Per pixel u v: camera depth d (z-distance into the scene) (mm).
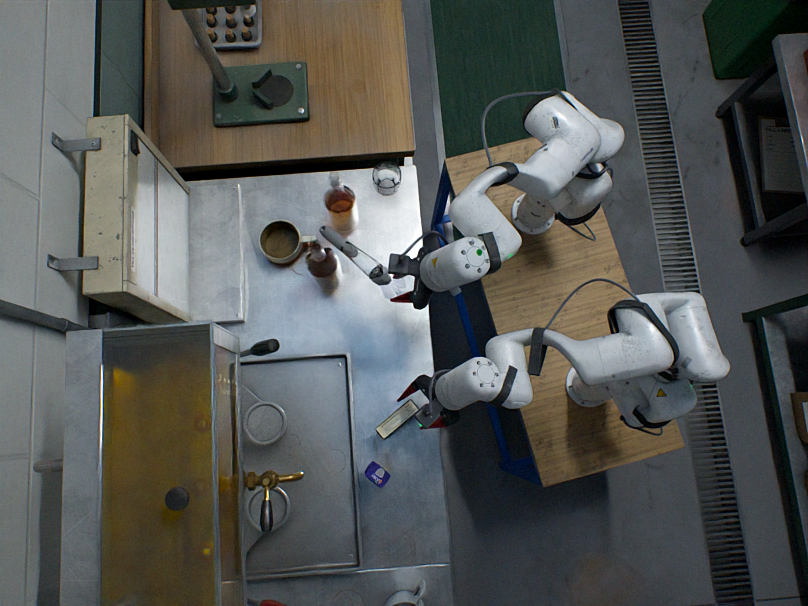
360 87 1704
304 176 1653
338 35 1735
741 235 2523
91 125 1226
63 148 1213
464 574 2265
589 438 1698
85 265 1167
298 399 1531
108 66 1467
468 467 2340
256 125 1681
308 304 1585
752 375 2411
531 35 2693
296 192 1644
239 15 1741
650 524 2302
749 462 2347
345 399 1533
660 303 1129
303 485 1492
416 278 1204
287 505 1409
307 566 1456
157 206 1370
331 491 1490
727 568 2376
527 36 2691
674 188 2620
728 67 2559
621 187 2561
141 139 1295
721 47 2579
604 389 1510
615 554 2281
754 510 2313
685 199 2552
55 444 1113
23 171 1075
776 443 2361
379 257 1610
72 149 1213
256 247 1614
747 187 2438
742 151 2453
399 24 1742
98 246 1178
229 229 1592
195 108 1690
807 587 2180
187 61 1717
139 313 1368
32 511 1027
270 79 1683
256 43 1696
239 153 1665
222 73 1560
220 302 1554
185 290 1527
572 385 1715
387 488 1497
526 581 2261
